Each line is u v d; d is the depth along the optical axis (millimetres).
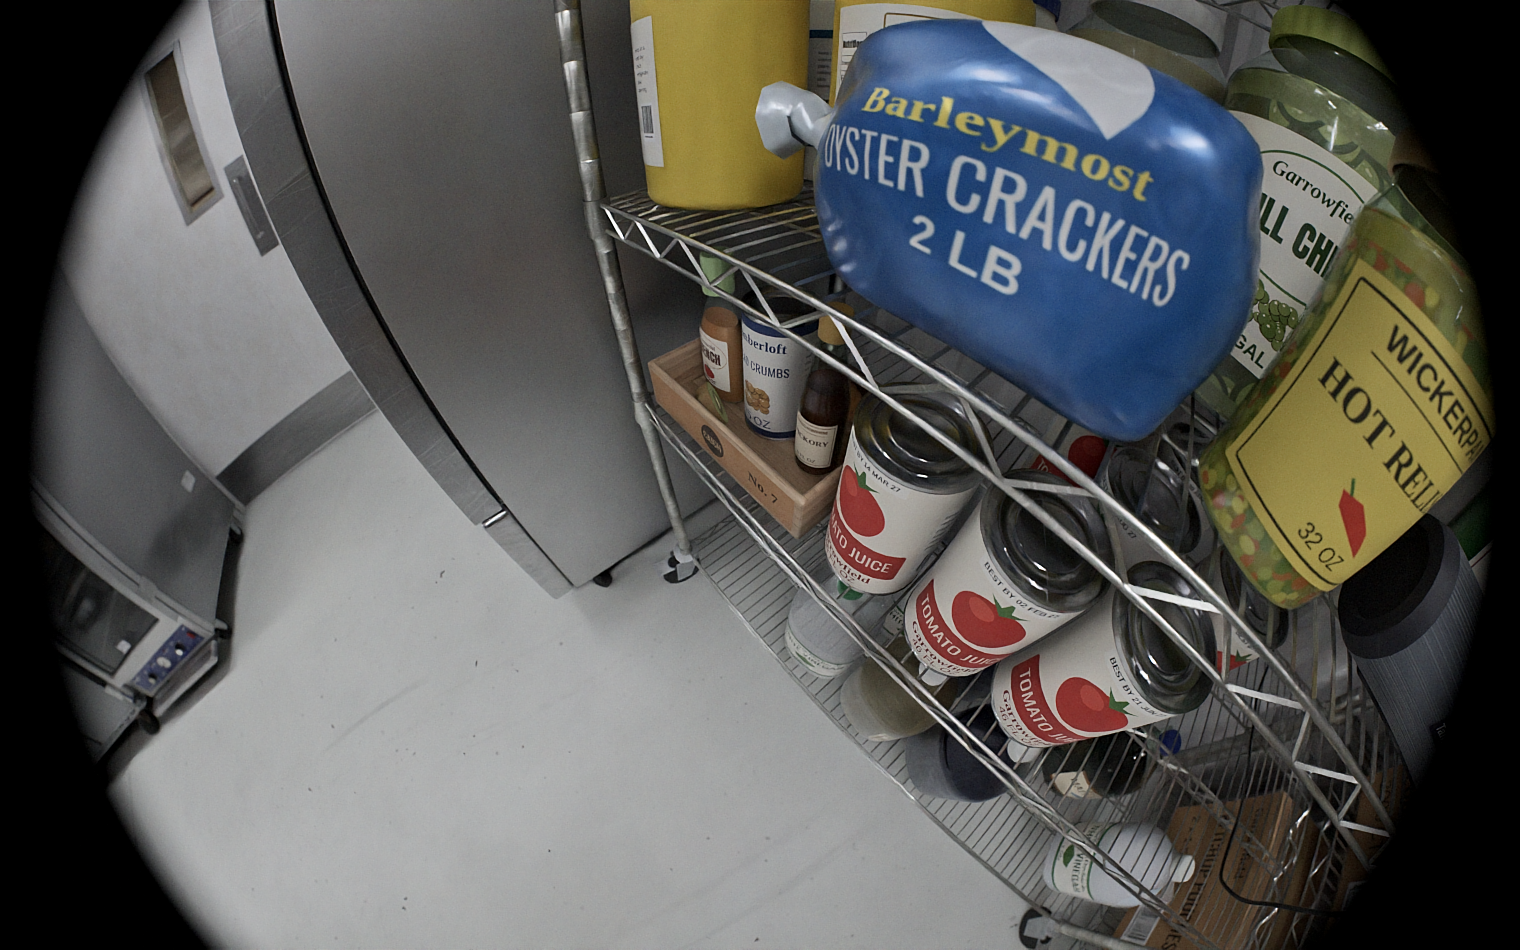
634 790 668
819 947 449
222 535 760
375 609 861
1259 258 67
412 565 971
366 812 491
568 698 788
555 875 519
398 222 271
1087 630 209
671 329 615
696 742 746
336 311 269
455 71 214
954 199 124
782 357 409
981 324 142
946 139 112
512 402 497
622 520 813
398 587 918
